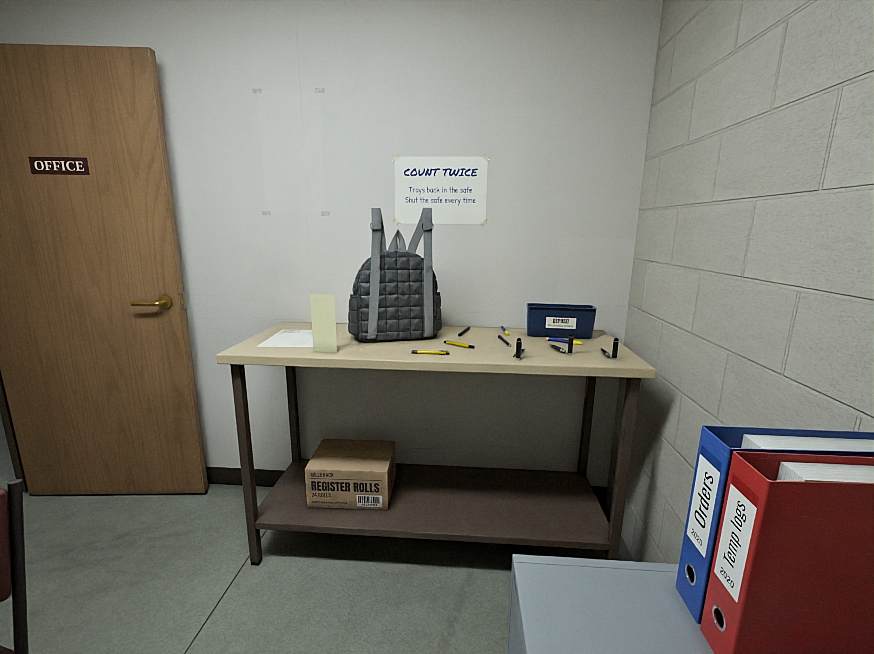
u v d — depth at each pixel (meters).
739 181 1.162
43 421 2.073
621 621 0.711
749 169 1.122
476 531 1.661
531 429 2.094
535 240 1.891
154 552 1.806
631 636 0.685
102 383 2.039
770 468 0.628
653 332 1.662
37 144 1.795
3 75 1.733
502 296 1.957
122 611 1.529
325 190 1.907
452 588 1.642
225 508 2.092
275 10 1.758
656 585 0.784
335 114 1.832
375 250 1.623
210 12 1.777
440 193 1.873
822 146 0.893
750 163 1.119
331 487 1.766
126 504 2.114
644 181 1.784
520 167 1.827
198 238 1.997
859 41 0.814
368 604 1.568
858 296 0.802
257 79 1.823
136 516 2.028
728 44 1.228
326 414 2.155
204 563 1.750
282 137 1.869
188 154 1.914
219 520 2.007
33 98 1.755
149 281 1.938
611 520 1.598
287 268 1.999
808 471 0.599
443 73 1.766
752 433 0.705
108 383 2.040
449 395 2.085
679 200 1.486
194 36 1.802
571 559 0.843
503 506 1.813
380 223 1.602
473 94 1.776
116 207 1.861
